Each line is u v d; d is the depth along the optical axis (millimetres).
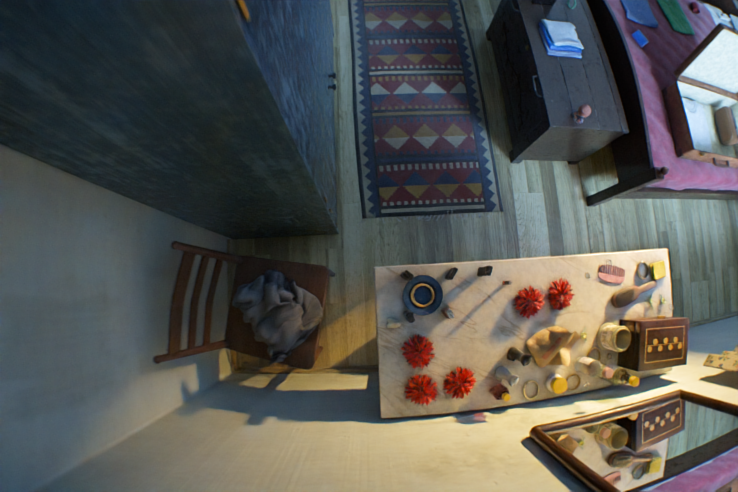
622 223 1886
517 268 1092
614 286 1084
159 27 317
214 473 688
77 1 245
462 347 1061
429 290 1078
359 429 983
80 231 746
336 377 1642
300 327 1298
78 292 726
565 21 1489
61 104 415
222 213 1242
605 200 1734
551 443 688
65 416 613
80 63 340
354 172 1915
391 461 765
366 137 1936
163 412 1048
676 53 1484
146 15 295
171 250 1227
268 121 581
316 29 1076
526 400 1038
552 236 1874
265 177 881
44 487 480
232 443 867
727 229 1886
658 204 1903
